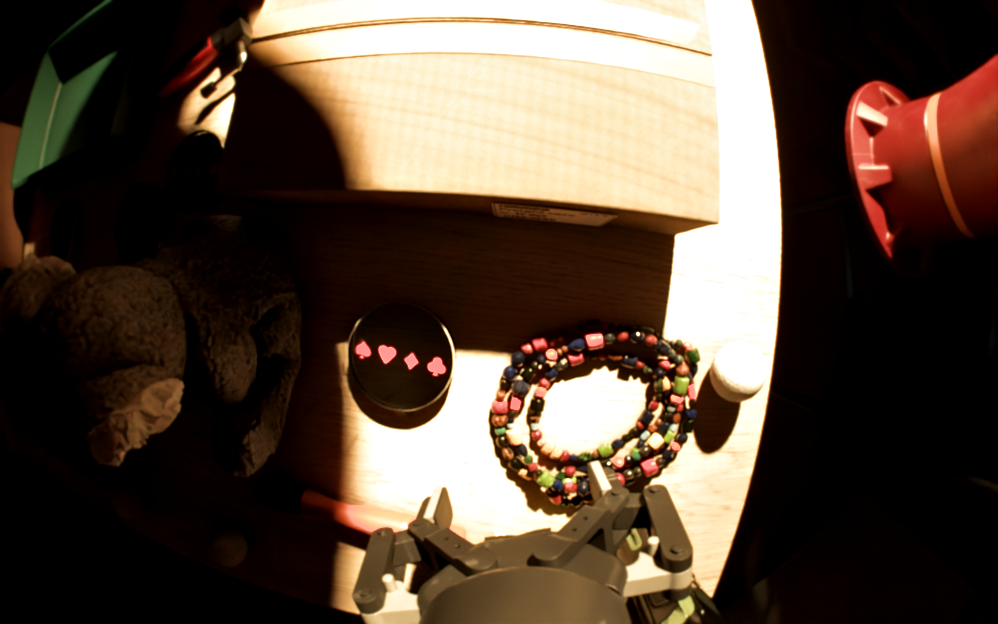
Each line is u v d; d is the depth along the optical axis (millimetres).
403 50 200
